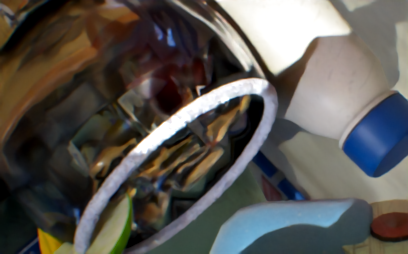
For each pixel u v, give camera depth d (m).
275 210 0.115
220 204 0.859
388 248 0.110
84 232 0.430
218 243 0.115
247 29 0.509
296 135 1.276
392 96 0.503
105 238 0.445
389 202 0.117
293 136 1.290
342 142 0.506
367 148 0.498
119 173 0.415
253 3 0.511
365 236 0.111
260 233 0.112
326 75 0.500
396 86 0.906
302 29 0.509
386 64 0.889
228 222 0.116
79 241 0.435
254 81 0.446
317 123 0.508
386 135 0.494
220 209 0.856
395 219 0.113
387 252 0.109
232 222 0.115
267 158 1.365
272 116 0.485
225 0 0.514
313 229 0.112
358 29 0.885
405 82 0.883
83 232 0.430
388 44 0.856
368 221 0.113
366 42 0.891
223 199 0.863
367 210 0.115
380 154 0.495
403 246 0.110
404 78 0.879
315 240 0.111
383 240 0.111
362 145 0.499
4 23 0.626
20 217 0.821
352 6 0.861
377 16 0.834
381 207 0.116
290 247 0.111
